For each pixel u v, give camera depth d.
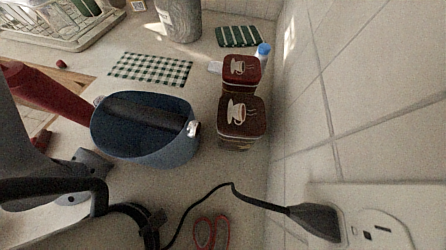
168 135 0.331
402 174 0.080
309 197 0.144
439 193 0.061
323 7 0.221
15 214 0.250
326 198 0.122
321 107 0.168
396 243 0.070
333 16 0.187
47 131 0.320
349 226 0.096
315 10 0.249
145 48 0.507
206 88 0.422
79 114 0.280
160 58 0.477
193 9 0.446
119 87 0.409
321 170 0.145
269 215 0.246
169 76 0.437
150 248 0.223
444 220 0.058
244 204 0.273
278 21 0.598
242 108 0.238
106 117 0.225
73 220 0.249
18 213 0.251
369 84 0.113
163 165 0.247
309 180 0.160
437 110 0.072
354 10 0.150
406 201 0.071
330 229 0.101
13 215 0.249
